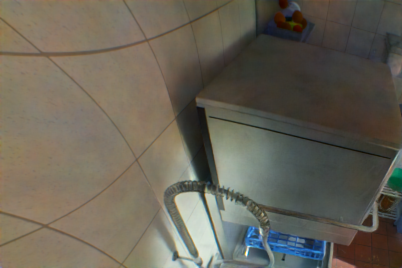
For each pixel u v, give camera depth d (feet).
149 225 2.252
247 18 3.493
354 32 5.892
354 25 5.770
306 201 3.142
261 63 2.843
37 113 1.372
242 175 2.902
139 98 1.799
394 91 3.060
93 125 1.538
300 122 2.247
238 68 2.657
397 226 9.607
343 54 3.576
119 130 1.686
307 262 5.347
